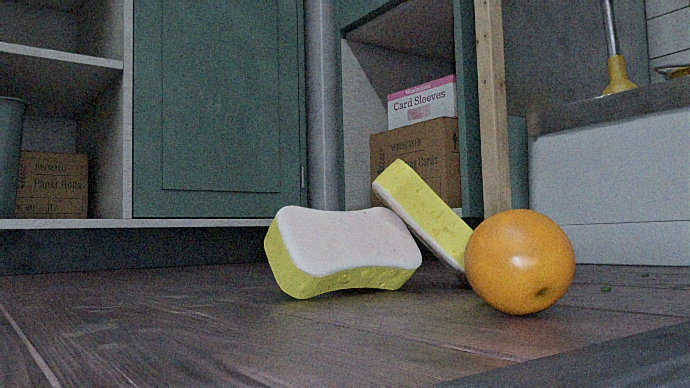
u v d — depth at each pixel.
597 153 0.868
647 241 0.804
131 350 0.278
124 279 0.820
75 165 1.298
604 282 0.571
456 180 1.093
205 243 1.239
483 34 0.977
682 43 1.273
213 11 1.238
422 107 1.214
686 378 0.184
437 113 1.179
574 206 0.900
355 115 1.346
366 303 0.448
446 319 0.352
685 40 1.268
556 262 0.333
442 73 1.539
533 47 1.058
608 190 0.853
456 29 1.020
